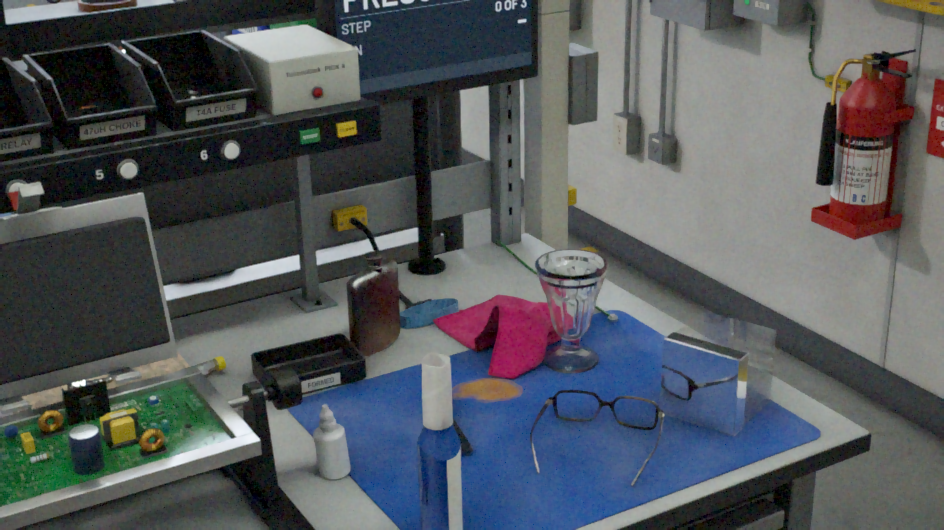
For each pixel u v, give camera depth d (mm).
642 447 1548
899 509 2998
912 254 3240
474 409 1638
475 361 1756
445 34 1859
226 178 1952
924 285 3228
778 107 3540
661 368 1727
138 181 1538
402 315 1865
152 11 1828
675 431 1580
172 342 1490
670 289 4125
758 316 3790
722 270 3901
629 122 4070
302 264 1922
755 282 3781
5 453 1313
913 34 3088
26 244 1368
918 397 3316
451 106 2151
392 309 1796
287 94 1636
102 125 1528
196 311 1991
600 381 1698
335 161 2035
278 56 1631
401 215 2034
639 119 4087
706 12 3505
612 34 4119
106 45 1680
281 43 1692
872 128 3105
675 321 1860
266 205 2000
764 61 3548
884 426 3336
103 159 1507
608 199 4339
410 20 1824
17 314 1366
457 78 1895
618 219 4314
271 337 1839
